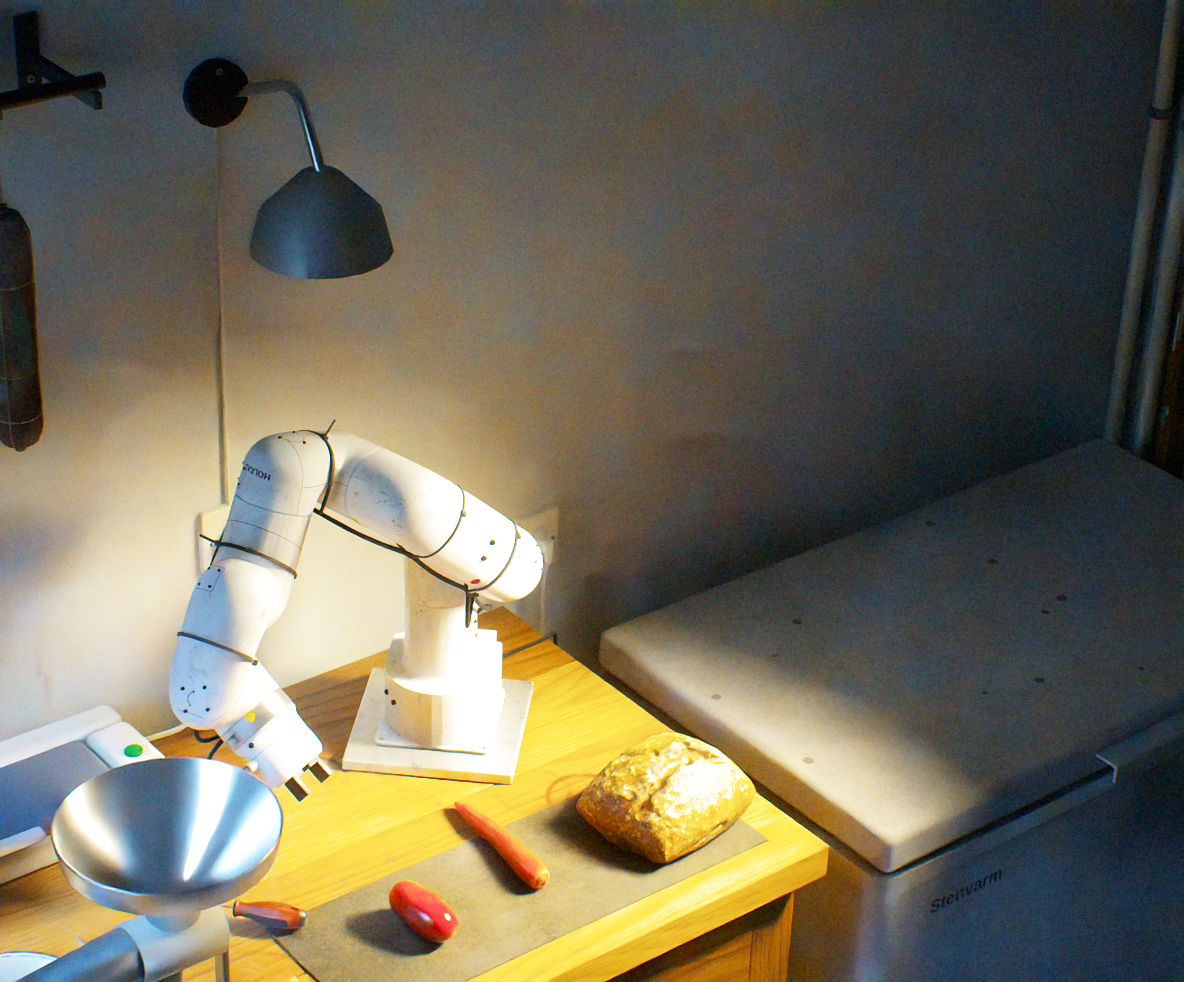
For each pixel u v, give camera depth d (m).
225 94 2.650
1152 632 3.288
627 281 3.158
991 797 2.992
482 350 3.059
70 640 2.858
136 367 2.765
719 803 2.801
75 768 2.782
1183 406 3.723
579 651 3.376
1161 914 3.352
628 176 3.089
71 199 2.632
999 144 3.480
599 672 3.416
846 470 3.560
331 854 2.796
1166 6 3.531
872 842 2.926
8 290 2.450
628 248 3.137
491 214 2.982
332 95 2.778
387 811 2.864
